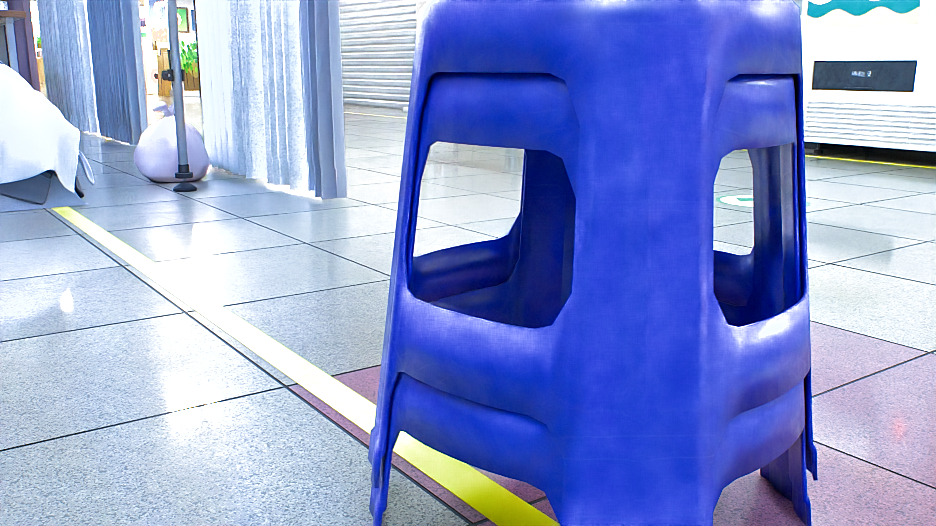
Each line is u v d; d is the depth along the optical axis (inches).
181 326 56.05
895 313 59.73
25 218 95.62
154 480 35.15
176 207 103.54
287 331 55.07
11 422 40.80
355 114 311.83
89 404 43.02
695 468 24.50
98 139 199.96
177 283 67.02
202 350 51.31
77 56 210.42
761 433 26.10
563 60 23.30
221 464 36.59
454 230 89.61
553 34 23.35
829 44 162.56
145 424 40.66
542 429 24.87
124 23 171.21
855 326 56.66
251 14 119.07
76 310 59.61
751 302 33.91
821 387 45.78
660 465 24.41
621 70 23.02
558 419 24.39
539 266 38.17
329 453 37.69
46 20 235.06
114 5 173.95
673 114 23.27
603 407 24.20
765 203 31.64
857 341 53.53
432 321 26.82
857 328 56.22
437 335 26.66
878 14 154.09
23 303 61.31
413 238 28.49
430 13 26.75
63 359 49.63
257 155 123.64
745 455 25.67
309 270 71.67
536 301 38.76
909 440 39.25
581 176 23.46
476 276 37.23
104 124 196.96
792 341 26.76
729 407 24.74
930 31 147.12
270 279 68.57
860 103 158.83
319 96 103.18
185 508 32.93
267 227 90.86
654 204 23.42
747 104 24.43
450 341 26.25
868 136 158.65
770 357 25.68
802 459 30.77
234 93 125.36
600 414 24.21
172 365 48.70
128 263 73.93
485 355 25.36
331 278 68.99
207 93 136.37
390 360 29.30
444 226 91.85
